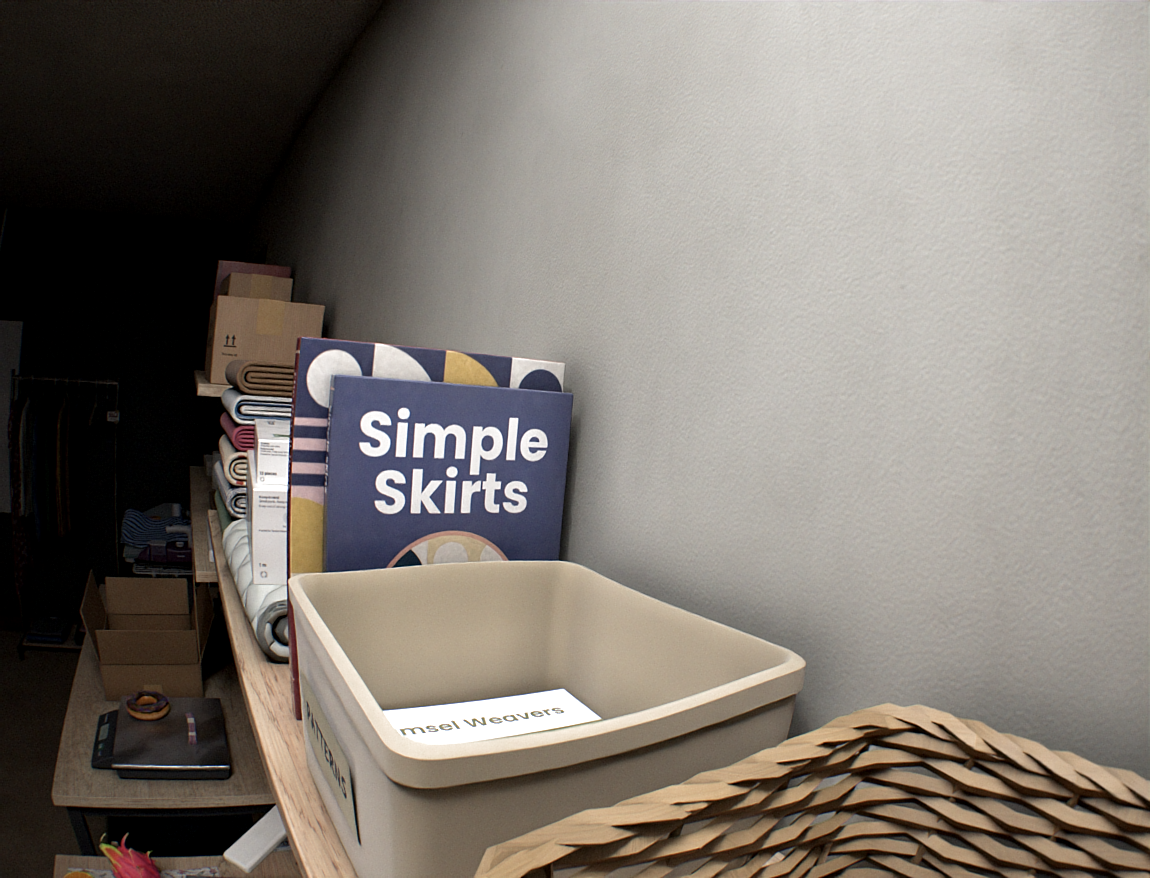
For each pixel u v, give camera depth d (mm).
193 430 3412
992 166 226
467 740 329
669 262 397
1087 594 190
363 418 376
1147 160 168
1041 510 210
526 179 556
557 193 511
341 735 227
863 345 284
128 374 3158
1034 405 215
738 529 342
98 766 922
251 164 2310
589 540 452
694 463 373
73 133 1722
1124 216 179
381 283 899
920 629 250
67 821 1534
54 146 1812
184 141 1975
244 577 514
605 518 439
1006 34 212
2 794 1479
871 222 280
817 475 302
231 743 1183
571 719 368
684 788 167
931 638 245
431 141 778
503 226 587
